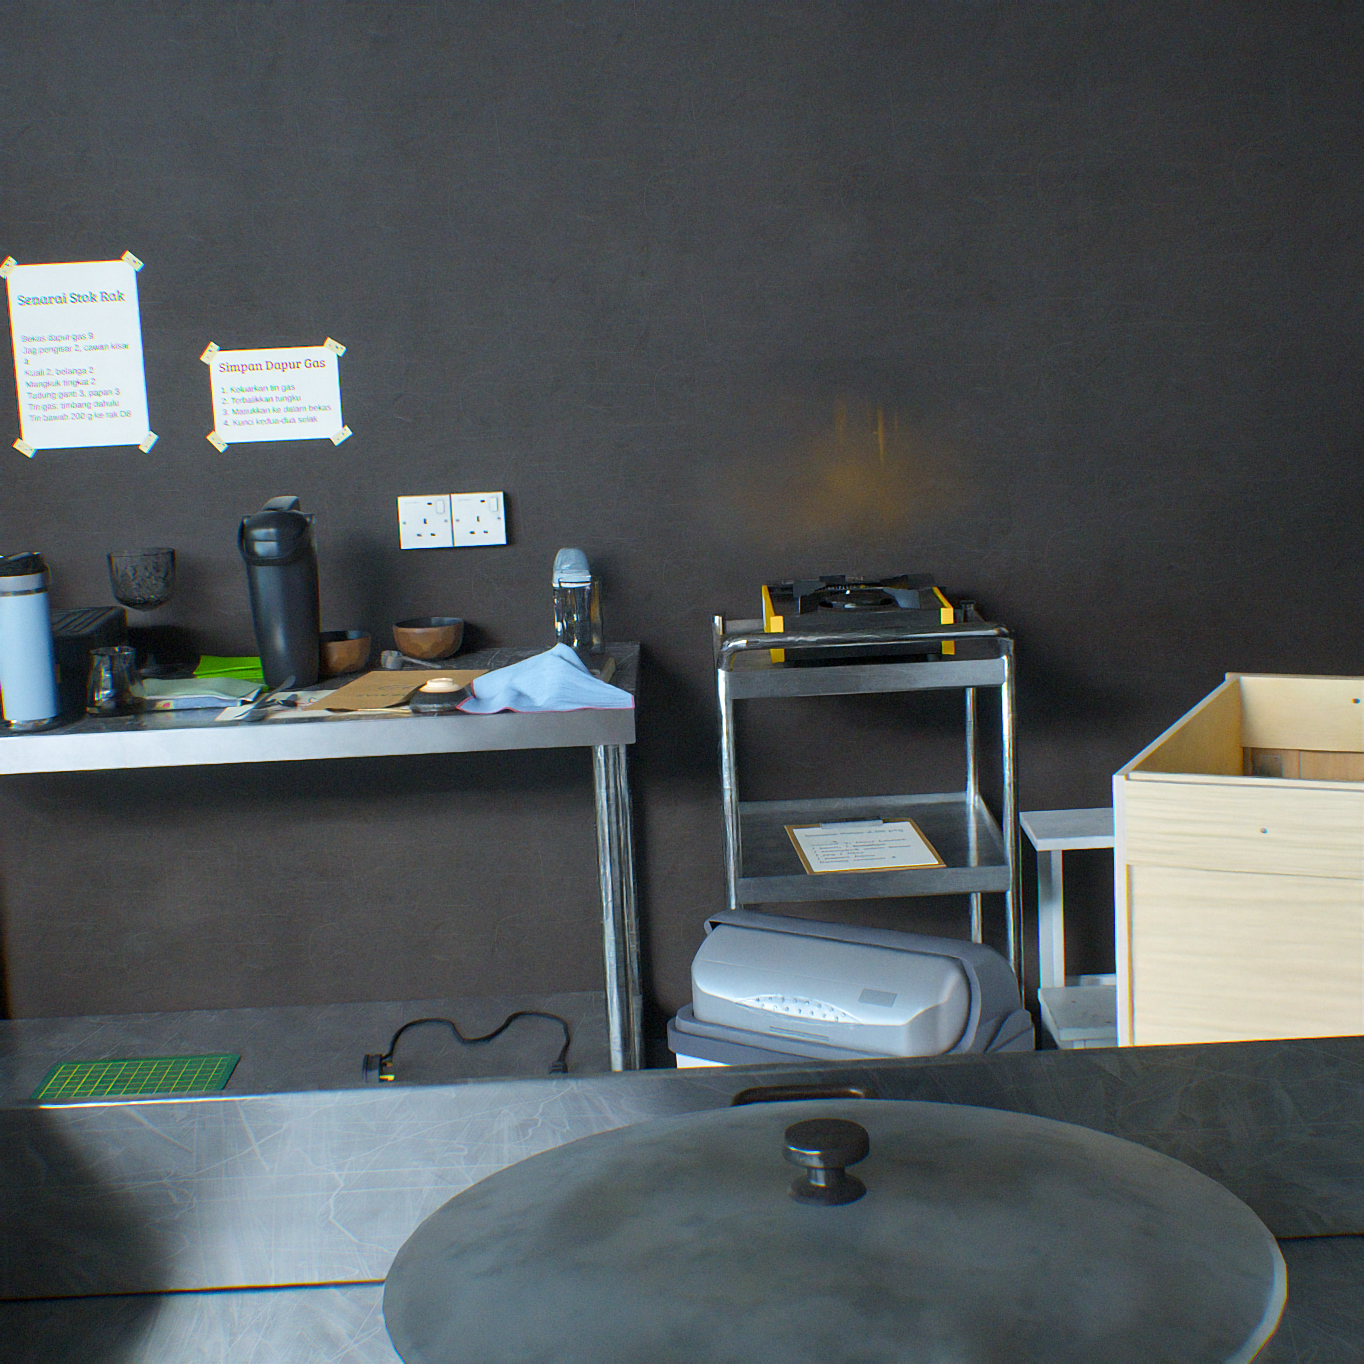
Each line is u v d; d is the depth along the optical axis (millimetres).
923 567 4012
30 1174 1512
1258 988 2501
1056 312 3939
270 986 4133
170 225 3906
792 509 3994
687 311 3935
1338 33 3864
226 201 3899
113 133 3879
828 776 4074
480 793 4076
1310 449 3981
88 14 3846
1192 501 3995
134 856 4091
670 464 3979
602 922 3522
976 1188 1133
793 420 3968
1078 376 3958
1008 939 3558
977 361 3952
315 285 3924
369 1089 1505
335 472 3978
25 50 3855
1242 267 3928
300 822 4083
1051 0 3852
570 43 3859
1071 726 4062
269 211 3903
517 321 3936
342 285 3924
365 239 3911
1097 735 4065
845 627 3533
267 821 4082
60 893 4102
